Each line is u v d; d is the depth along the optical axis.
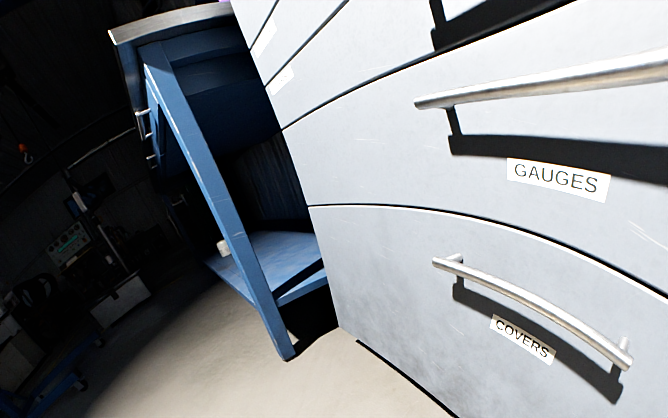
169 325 1.337
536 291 0.158
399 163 0.188
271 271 0.765
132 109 0.256
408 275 0.313
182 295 1.677
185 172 1.276
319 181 0.321
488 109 0.070
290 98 0.198
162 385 0.921
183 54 0.130
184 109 0.220
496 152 0.097
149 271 4.002
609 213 0.055
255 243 1.181
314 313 0.886
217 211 0.402
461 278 0.235
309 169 0.315
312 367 0.704
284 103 0.214
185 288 1.792
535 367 0.203
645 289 0.058
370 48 0.076
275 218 1.681
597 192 0.054
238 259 0.493
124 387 1.050
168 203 1.564
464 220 0.180
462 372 0.327
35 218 3.586
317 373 0.683
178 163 0.675
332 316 0.839
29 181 2.493
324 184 0.318
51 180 3.139
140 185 4.807
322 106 0.188
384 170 0.212
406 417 0.518
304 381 0.679
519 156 0.084
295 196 1.273
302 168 0.326
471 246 0.195
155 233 5.645
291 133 0.268
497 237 0.161
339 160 0.252
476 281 0.188
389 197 0.241
